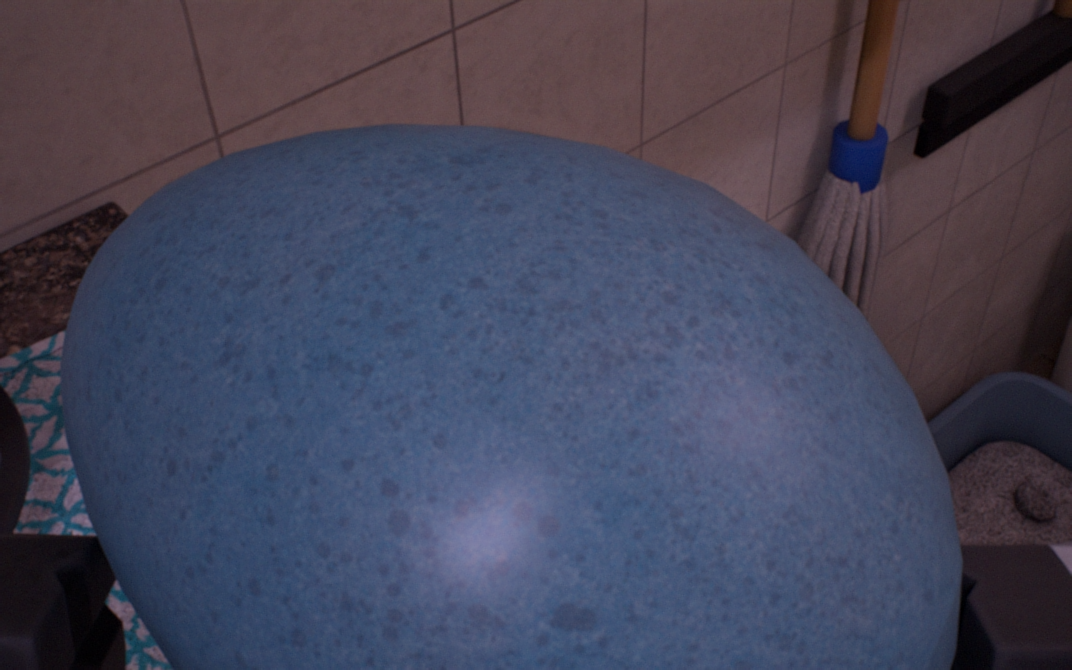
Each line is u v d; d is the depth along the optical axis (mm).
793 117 965
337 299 81
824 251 1025
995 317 1524
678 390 76
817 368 82
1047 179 1396
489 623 74
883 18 906
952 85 1051
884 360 90
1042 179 1386
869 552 79
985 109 1114
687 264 82
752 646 75
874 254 1057
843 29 946
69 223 568
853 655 78
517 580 73
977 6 1070
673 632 74
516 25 711
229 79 601
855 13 946
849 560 78
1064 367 1583
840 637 78
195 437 82
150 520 86
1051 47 1124
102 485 91
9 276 542
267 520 79
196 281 87
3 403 454
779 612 76
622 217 84
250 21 592
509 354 76
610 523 73
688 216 87
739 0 840
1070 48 1168
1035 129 1298
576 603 73
